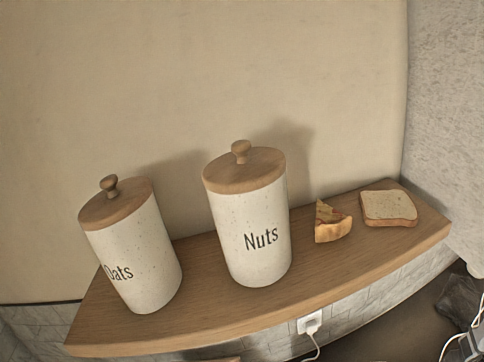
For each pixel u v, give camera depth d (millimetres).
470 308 600
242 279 274
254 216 232
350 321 684
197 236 386
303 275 288
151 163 325
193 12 267
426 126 390
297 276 287
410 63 392
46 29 185
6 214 234
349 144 427
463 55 265
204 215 387
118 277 207
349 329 708
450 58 293
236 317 240
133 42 253
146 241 225
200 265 321
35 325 324
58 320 346
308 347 666
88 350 185
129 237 205
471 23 230
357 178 464
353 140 427
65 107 241
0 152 200
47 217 279
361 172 462
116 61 253
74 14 199
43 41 189
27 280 291
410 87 410
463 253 328
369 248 311
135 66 267
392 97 420
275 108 358
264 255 256
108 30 232
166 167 336
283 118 369
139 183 248
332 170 436
